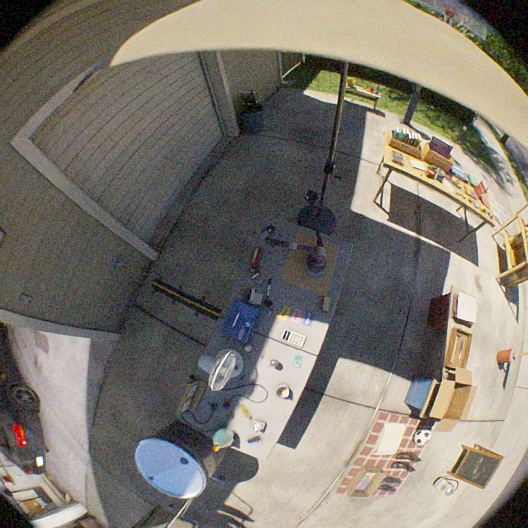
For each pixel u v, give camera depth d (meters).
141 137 1.794
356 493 1.211
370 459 1.448
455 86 0.188
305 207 2.480
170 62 1.455
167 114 1.937
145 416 1.898
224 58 1.886
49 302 1.220
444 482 0.849
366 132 2.973
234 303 1.395
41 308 1.142
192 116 2.330
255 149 3.016
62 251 1.275
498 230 1.838
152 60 1.248
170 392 1.987
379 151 2.781
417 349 1.809
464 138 2.837
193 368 2.061
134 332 2.265
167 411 1.911
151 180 2.251
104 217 1.587
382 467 1.368
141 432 1.822
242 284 1.532
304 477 1.491
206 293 2.323
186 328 2.216
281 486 1.473
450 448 1.193
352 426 1.651
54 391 2.049
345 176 2.650
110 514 1.113
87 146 1.255
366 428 1.614
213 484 1.536
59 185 1.020
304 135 3.036
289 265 1.536
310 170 2.742
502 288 1.746
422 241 2.203
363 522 1.002
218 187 2.818
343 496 1.294
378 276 2.147
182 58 1.543
